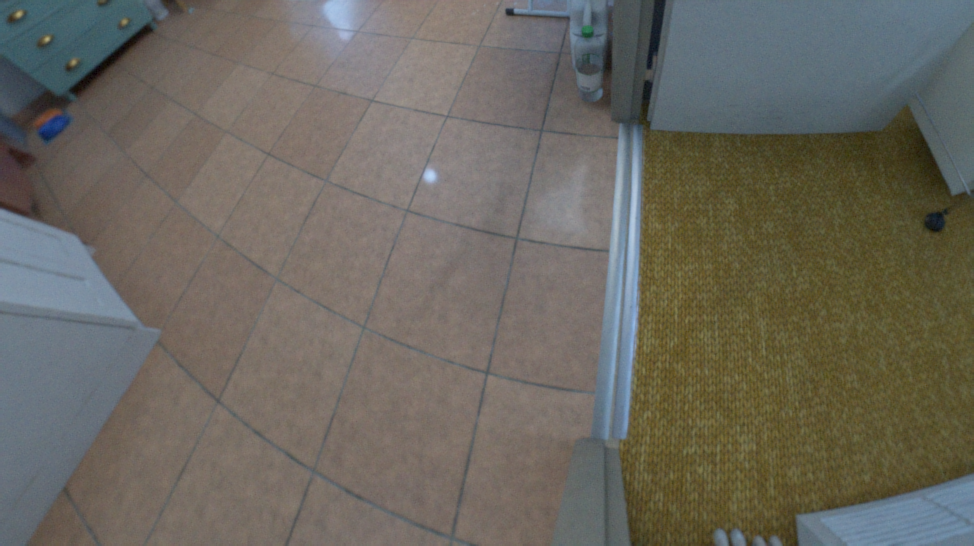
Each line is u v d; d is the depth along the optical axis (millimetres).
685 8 658
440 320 536
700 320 539
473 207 773
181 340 323
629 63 810
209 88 999
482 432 355
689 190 800
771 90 781
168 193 602
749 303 552
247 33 1310
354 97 1043
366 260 621
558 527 139
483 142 934
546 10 1424
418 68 1165
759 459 291
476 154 901
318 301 510
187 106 902
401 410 364
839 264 578
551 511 249
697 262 647
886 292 490
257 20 1398
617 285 620
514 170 865
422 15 1414
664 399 412
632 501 260
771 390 392
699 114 879
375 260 626
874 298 489
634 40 759
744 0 625
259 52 1203
